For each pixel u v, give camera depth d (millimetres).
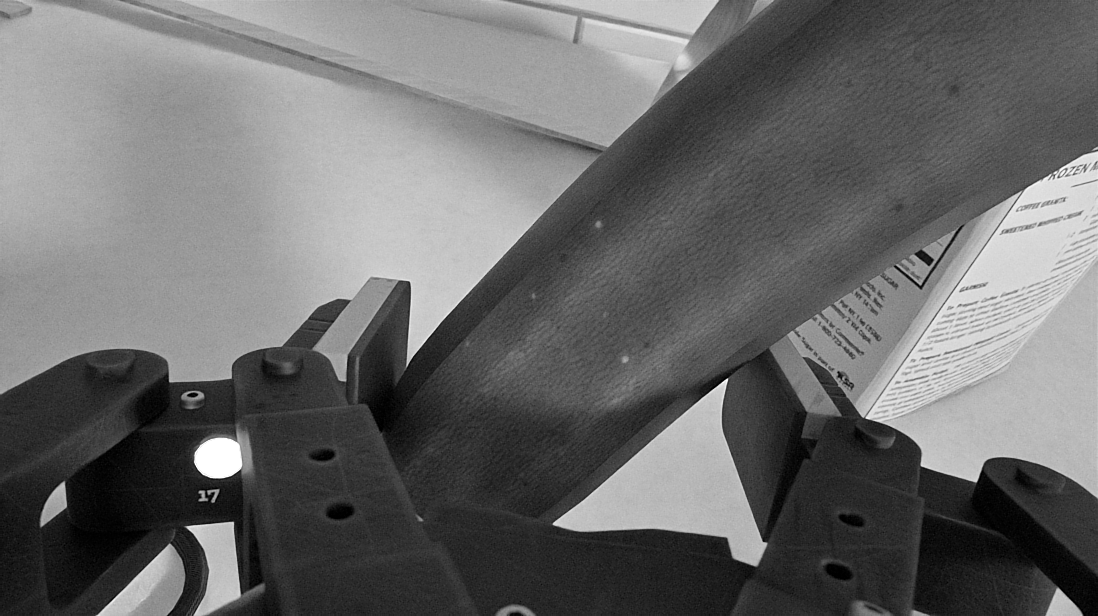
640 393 118
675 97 120
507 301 121
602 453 122
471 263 283
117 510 94
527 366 117
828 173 106
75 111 311
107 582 90
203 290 252
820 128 106
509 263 126
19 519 75
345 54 349
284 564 59
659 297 114
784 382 118
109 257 256
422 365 127
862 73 103
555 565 72
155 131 310
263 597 64
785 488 113
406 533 64
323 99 348
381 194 304
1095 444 267
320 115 338
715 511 222
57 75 327
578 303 116
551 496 123
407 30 410
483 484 120
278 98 342
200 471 95
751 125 109
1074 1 94
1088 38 96
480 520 78
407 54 391
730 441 141
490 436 118
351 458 73
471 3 431
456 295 270
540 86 389
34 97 313
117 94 324
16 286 241
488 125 355
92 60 340
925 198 108
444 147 336
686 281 113
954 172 105
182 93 333
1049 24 96
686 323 115
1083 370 295
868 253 113
